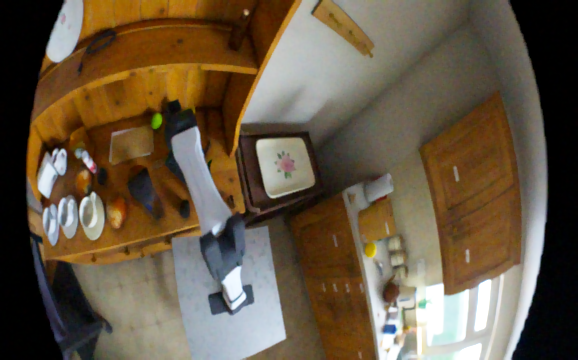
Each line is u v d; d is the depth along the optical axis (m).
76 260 0.269
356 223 1.057
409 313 1.170
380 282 1.067
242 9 0.400
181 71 0.478
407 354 1.032
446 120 0.838
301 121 1.295
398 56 0.862
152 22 0.263
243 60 0.408
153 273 0.960
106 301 0.579
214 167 0.664
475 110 0.468
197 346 0.452
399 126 1.215
